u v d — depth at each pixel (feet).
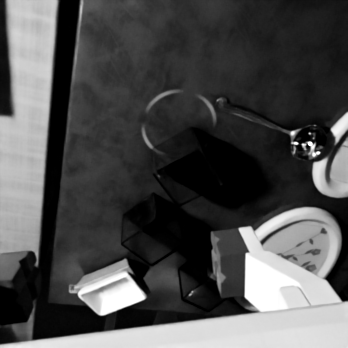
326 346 0.192
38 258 2.005
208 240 2.138
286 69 1.567
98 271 2.127
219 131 1.707
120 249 2.087
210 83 1.560
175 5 1.359
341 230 2.239
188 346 0.197
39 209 1.802
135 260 2.158
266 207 2.040
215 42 1.460
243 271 0.336
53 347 0.205
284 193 1.994
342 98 1.688
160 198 1.902
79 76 1.470
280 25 1.453
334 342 0.194
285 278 0.287
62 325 6.389
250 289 0.336
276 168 1.883
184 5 1.363
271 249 2.215
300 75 1.592
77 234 1.976
